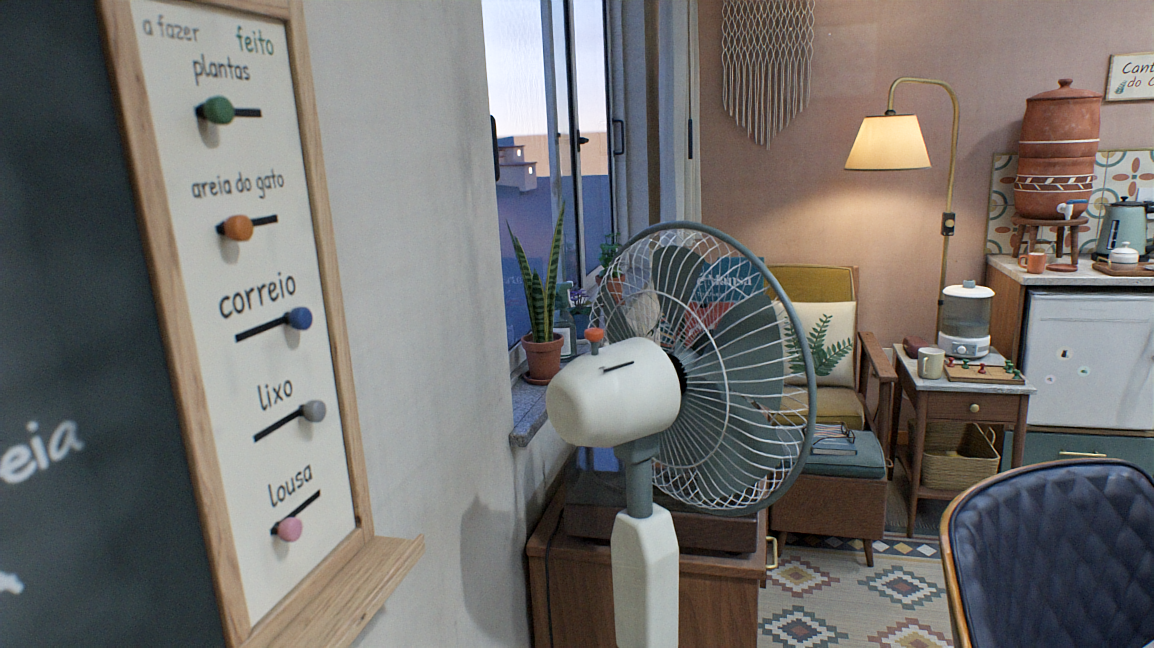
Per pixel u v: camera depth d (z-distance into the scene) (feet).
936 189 9.749
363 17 2.510
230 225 1.804
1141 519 3.455
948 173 9.662
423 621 3.058
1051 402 8.644
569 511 4.094
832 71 9.681
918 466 8.100
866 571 7.771
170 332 1.662
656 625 3.127
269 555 2.050
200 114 1.760
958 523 3.101
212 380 1.824
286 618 2.090
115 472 1.555
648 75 8.327
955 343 8.538
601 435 2.699
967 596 2.884
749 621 3.989
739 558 3.960
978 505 3.266
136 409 1.605
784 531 8.022
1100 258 8.399
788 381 9.623
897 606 7.188
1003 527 3.289
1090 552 3.465
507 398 3.998
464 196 3.376
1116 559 3.484
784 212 10.316
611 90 8.107
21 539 1.360
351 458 2.412
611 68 8.083
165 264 1.643
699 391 3.071
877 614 7.086
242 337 1.923
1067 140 8.410
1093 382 8.470
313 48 2.240
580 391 2.658
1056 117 8.421
